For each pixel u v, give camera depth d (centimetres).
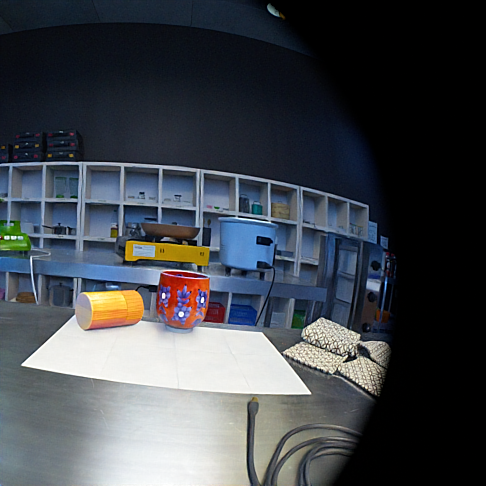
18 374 29.0
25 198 357.2
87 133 355.6
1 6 289.9
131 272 111.9
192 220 327.4
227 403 22.6
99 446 18.6
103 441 19.2
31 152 346.8
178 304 39.0
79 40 335.5
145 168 316.8
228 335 39.8
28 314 49.1
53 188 376.9
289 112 263.9
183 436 19.0
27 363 31.4
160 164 335.0
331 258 141.2
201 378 27.6
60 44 344.2
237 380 26.4
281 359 30.0
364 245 105.5
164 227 116.9
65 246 383.6
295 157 273.8
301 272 292.1
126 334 40.9
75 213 374.0
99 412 22.8
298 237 263.7
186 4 236.7
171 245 115.4
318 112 245.0
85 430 20.5
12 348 35.3
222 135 304.0
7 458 17.3
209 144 311.6
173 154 328.0
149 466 16.3
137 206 339.6
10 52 366.6
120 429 20.5
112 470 16.2
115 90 335.4
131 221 354.9
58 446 18.7
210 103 300.9
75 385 27.3
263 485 12.3
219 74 288.0
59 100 358.9
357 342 28.7
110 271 114.3
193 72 299.2
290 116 264.6
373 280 103.4
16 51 363.8
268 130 281.0
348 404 17.2
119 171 350.4
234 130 297.4
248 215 282.1
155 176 338.1
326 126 244.5
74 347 36.1
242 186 305.6
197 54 291.3
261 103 276.6
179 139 322.5
